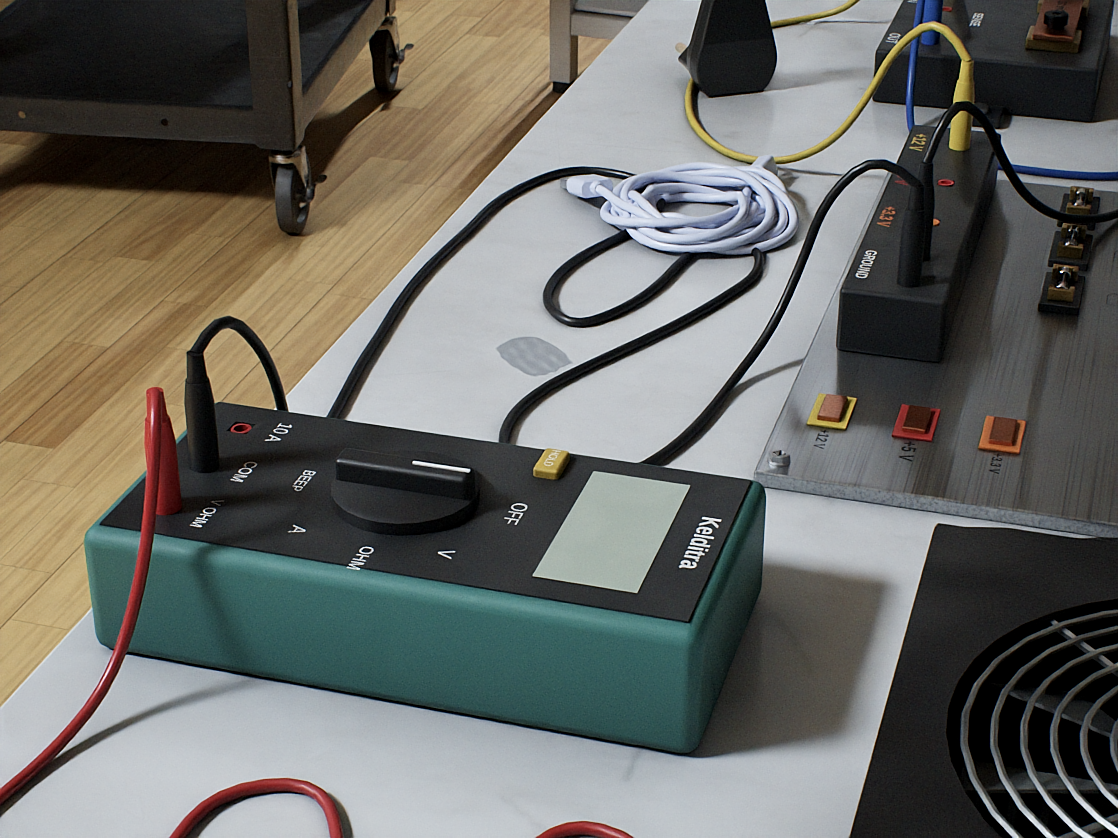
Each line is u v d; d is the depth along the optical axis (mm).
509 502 605
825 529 674
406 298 830
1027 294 824
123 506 603
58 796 551
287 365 2537
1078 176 950
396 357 787
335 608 576
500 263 866
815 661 607
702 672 554
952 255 793
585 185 913
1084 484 688
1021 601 478
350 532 590
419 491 599
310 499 606
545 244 884
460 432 733
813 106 1042
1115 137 1001
